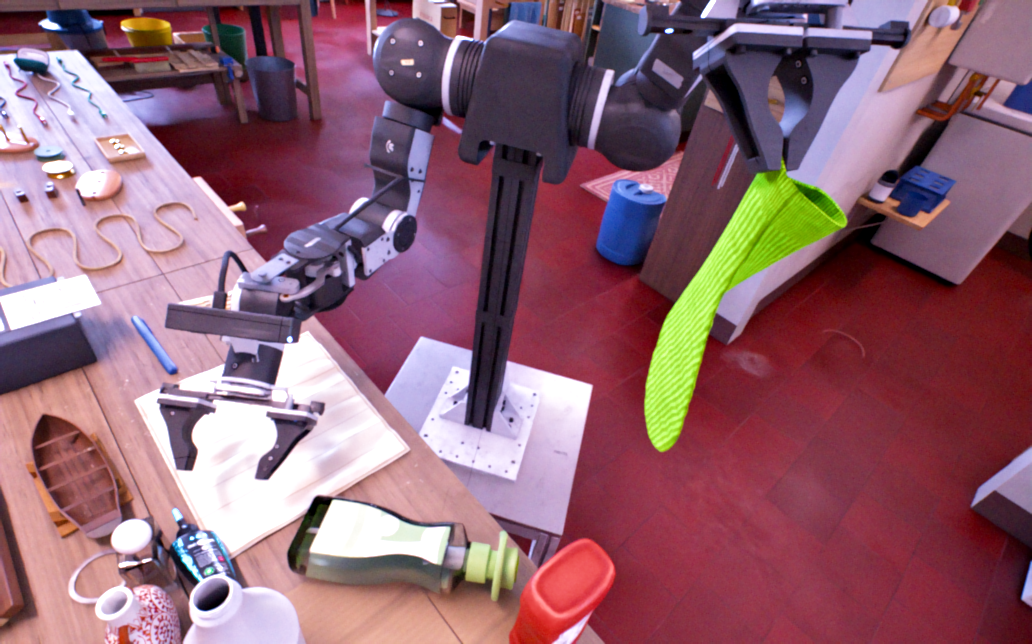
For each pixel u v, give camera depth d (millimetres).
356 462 677
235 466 646
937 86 2344
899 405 2110
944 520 1725
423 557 544
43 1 2238
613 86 662
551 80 633
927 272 2972
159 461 642
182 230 987
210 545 550
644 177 3366
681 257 2296
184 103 3238
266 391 604
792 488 1734
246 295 600
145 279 878
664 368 434
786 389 2086
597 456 1719
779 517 1645
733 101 328
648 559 1483
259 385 582
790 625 1402
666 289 2419
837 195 2209
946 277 2851
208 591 369
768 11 305
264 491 627
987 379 2318
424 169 767
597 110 654
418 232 2545
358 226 712
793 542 1587
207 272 910
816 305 2563
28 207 973
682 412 399
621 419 1851
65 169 1057
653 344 2175
